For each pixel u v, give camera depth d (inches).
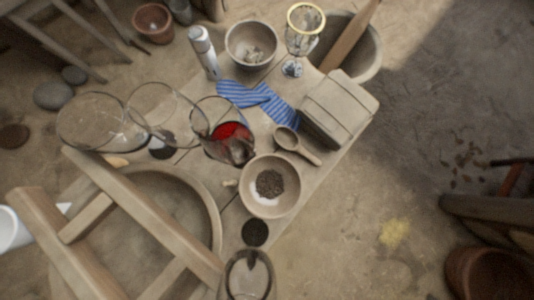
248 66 14.76
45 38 29.59
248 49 16.21
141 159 15.08
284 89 17.15
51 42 30.42
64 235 8.84
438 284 35.88
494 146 43.01
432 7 51.38
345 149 16.17
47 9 42.18
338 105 13.96
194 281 10.77
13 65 41.26
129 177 11.49
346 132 13.55
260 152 15.72
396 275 35.84
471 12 51.72
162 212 9.93
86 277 8.54
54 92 36.76
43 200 9.70
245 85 17.03
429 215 38.71
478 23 50.97
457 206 35.55
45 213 9.28
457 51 48.49
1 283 32.30
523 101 46.14
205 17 46.72
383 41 47.97
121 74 42.13
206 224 12.85
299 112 14.37
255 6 48.32
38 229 8.82
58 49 31.63
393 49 47.58
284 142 15.79
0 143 36.46
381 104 43.90
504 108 45.41
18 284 32.39
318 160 15.13
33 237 8.78
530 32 51.22
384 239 37.13
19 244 9.18
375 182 39.66
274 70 17.54
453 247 37.54
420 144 42.16
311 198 38.23
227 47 14.79
